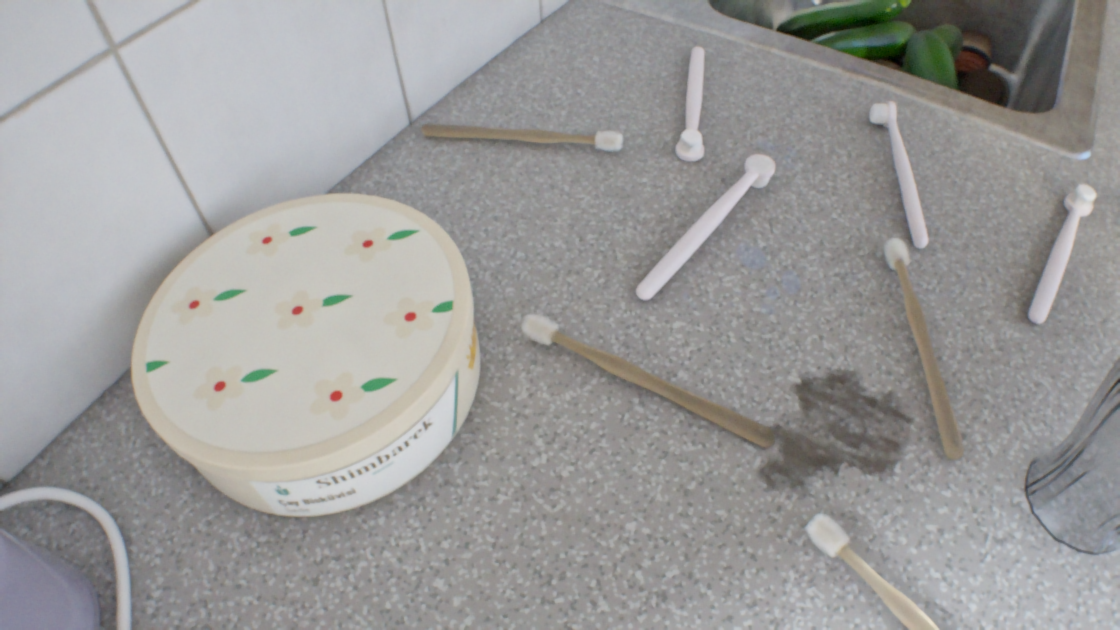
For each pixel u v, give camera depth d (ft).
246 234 1.398
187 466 1.312
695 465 1.312
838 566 1.187
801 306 1.543
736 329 1.506
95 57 1.134
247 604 1.150
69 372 1.329
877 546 1.206
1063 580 1.152
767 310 1.537
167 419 1.130
